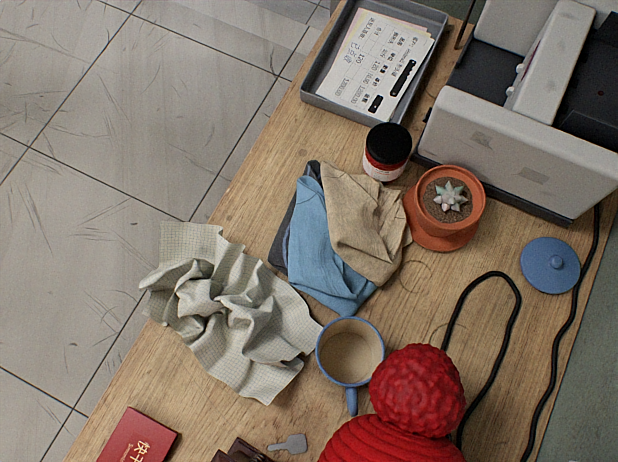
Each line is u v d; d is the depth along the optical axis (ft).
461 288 2.364
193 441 2.152
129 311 4.815
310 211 2.329
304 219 2.310
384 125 2.353
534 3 2.333
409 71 2.722
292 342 2.279
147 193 5.219
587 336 2.195
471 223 2.209
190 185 5.245
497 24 2.530
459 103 2.046
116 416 2.187
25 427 4.481
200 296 2.132
